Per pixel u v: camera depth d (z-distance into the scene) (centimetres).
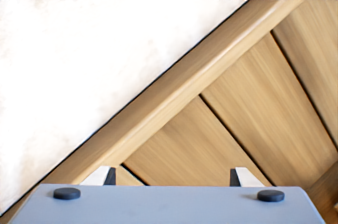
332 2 63.0
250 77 60.6
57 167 52.3
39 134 50.0
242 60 58.8
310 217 14.0
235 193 15.9
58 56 47.7
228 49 54.1
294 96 66.6
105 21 48.8
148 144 56.4
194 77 53.3
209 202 15.2
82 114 51.8
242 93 61.0
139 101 53.7
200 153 61.4
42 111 49.2
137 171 57.1
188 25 54.2
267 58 60.9
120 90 53.1
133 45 51.6
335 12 64.1
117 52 51.0
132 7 49.7
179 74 54.0
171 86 53.4
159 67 54.5
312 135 72.4
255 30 55.0
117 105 53.7
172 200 15.3
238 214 14.3
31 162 50.9
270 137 67.4
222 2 55.4
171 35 53.6
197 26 54.9
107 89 52.2
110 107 53.3
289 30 60.9
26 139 49.5
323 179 78.4
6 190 50.6
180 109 53.9
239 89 60.5
